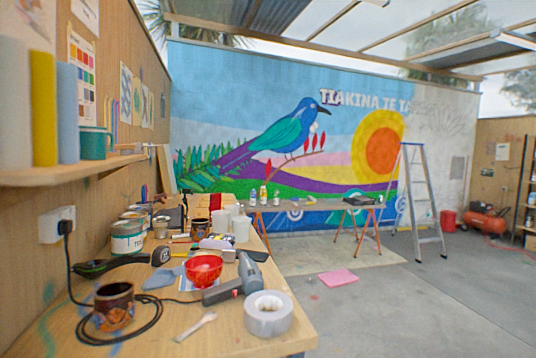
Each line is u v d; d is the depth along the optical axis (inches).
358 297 94.01
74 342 22.72
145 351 22.18
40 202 26.12
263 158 144.46
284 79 143.96
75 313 26.43
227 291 29.53
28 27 23.60
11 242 22.24
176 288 31.91
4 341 21.73
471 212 184.27
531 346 74.30
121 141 51.72
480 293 101.48
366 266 119.60
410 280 108.80
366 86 161.68
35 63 19.40
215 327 25.53
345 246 143.14
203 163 134.19
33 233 25.15
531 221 155.70
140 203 56.35
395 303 91.54
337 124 157.62
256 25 135.59
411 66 173.15
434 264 126.09
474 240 165.98
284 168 149.15
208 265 35.21
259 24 134.57
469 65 176.18
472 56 156.85
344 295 94.80
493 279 113.85
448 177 192.48
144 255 34.68
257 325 24.62
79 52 33.32
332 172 159.76
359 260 125.82
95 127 27.94
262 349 23.40
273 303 28.51
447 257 135.69
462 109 190.36
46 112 20.12
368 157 167.39
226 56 132.73
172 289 31.65
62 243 30.50
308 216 157.30
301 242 145.50
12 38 16.97
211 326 25.64
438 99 181.90
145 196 54.80
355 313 84.66
